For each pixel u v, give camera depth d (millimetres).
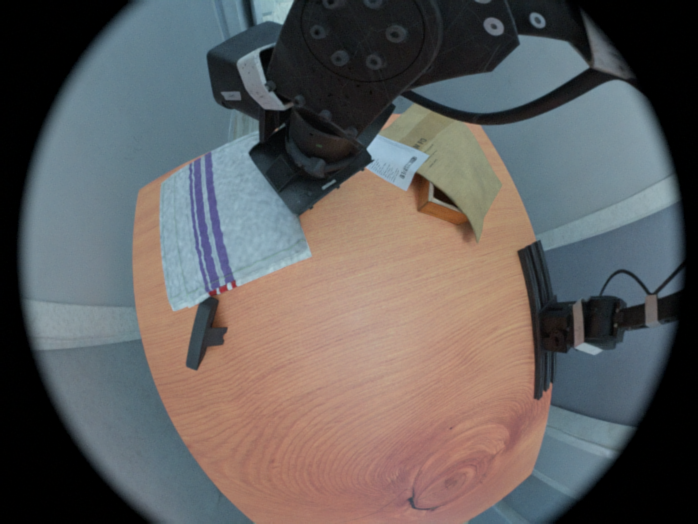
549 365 263
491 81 423
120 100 139
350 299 270
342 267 277
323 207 292
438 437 233
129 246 259
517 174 509
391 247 291
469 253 306
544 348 258
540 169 407
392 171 306
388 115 98
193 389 207
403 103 1033
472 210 271
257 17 1140
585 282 369
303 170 171
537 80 254
